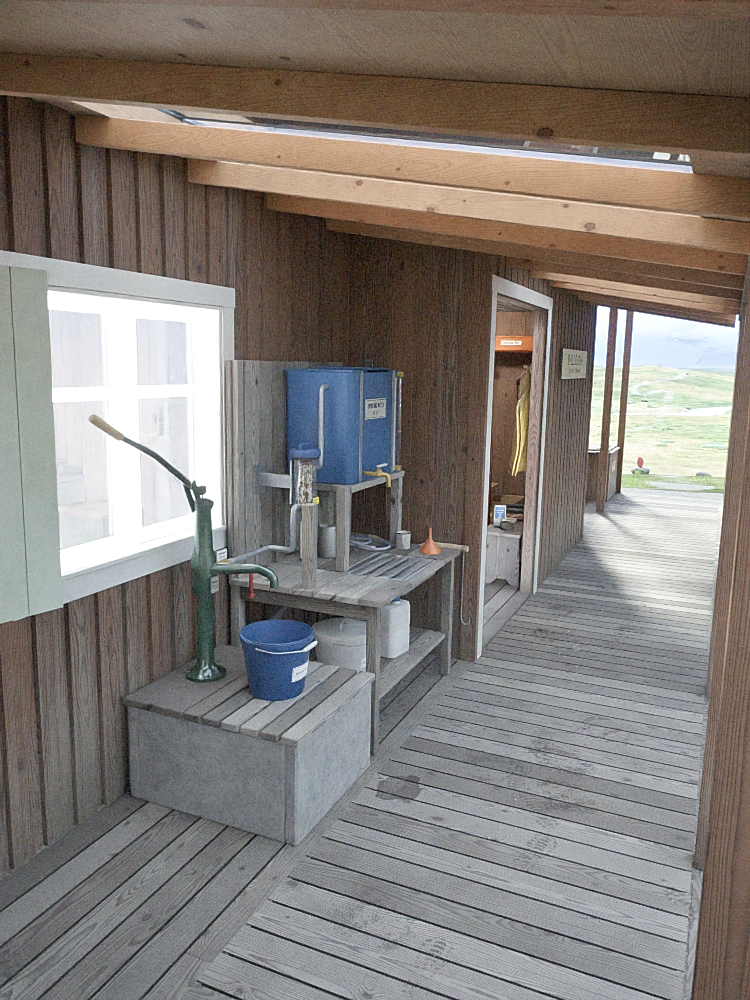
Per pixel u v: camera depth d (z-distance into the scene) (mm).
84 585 2818
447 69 1442
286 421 3885
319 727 2858
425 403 4463
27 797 2669
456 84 1493
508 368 7946
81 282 2684
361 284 4519
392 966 2253
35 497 2339
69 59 1850
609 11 854
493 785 3244
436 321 4368
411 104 1534
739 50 1120
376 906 2510
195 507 3102
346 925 2415
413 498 4583
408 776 3290
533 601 5769
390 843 2829
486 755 3481
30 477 2319
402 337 4463
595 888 2608
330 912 2469
